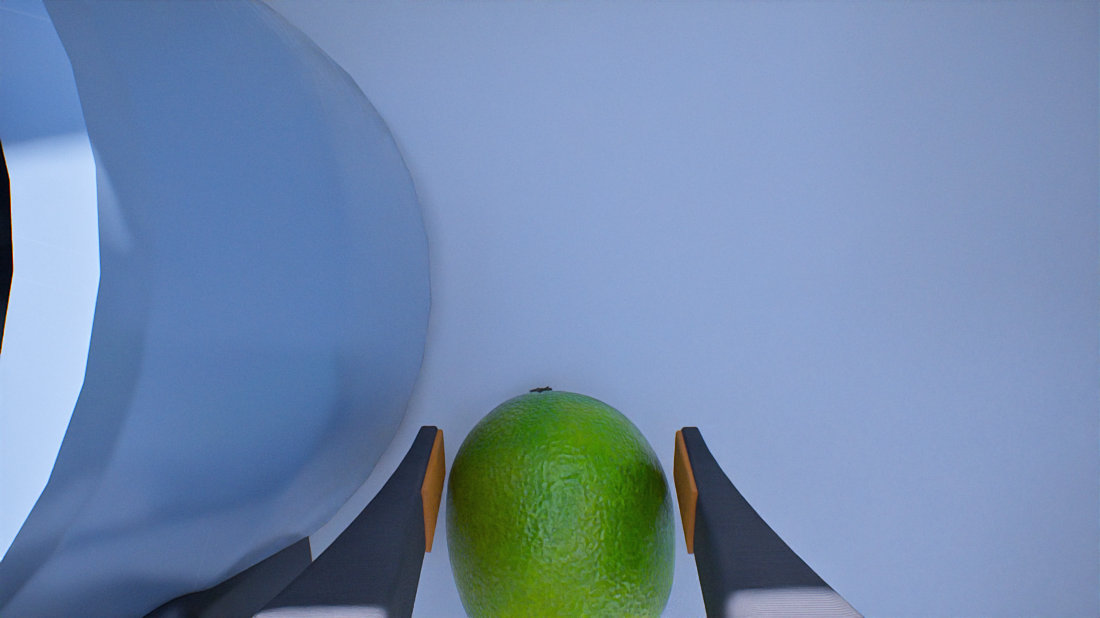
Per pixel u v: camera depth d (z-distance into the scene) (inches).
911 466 8.26
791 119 8.35
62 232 3.57
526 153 8.45
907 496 8.26
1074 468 8.21
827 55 8.35
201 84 4.63
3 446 3.57
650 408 8.36
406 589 5.75
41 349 3.57
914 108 8.31
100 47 3.96
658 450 8.36
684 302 8.37
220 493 4.99
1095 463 8.20
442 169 8.47
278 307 4.97
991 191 8.27
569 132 8.43
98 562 4.39
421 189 8.48
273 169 5.02
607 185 8.41
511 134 8.45
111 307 3.69
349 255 5.72
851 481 8.28
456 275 8.45
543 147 8.44
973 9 8.30
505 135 8.46
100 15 4.11
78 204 3.57
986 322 8.26
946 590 8.23
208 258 4.39
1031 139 8.27
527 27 8.46
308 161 5.41
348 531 5.89
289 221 5.08
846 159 8.33
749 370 8.33
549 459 6.66
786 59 8.36
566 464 6.64
